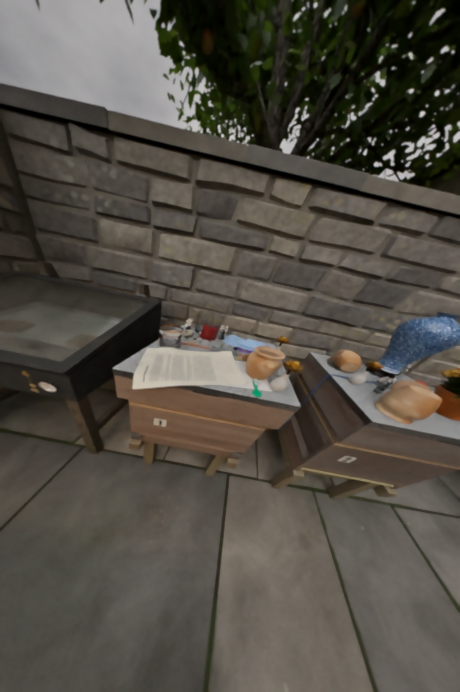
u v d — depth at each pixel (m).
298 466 0.666
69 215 0.811
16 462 0.747
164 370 0.447
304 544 0.693
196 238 0.825
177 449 0.948
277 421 0.472
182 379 0.426
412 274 0.804
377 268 0.806
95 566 0.543
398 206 0.686
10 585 0.485
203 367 0.502
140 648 0.442
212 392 0.426
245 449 0.627
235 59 0.768
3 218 0.769
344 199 0.680
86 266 0.958
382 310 0.935
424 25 0.760
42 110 0.618
